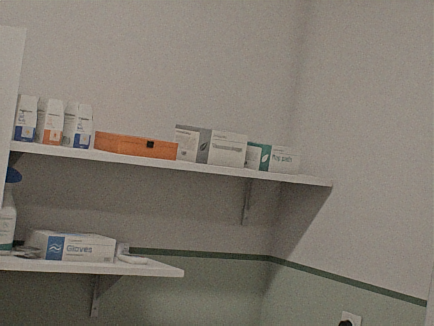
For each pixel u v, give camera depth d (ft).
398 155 11.207
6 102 9.174
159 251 11.603
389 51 11.427
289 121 12.447
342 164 11.785
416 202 10.975
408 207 11.046
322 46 12.176
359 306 11.416
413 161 11.052
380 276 11.241
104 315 11.293
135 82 11.182
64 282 10.968
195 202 11.806
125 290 11.408
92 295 11.179
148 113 11.319
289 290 12.215
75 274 11.032
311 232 12.042
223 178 11.990
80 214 10.986
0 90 9.129
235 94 11.950
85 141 10.277
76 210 10.954
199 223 11.871
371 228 11.392
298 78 12.419
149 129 11.349
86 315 11.165
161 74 11.356
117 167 11.176
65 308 11.011
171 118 11.494
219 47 11.750
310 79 12.271
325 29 12.165
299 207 12.218
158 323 11.706
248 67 12.011
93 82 10.895
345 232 11.662
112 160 10.152
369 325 11.290
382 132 11.398
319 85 12.156
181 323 11.886
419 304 10.827
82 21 10.741
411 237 10.982
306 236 12.095
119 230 11.280
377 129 11.454
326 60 12.109
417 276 10.880
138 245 11.440
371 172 11.462
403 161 11.150
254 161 11.417
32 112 9.911
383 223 11.275
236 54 11.894
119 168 11.191
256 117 12.160
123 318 11.435
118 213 11.248
